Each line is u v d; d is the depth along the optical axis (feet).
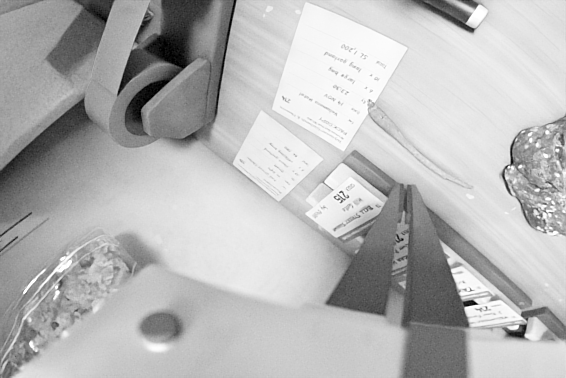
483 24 0.483
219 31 0.827
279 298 1.154
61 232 0.979
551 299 0.794
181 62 1.002
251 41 0.860
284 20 0.748
